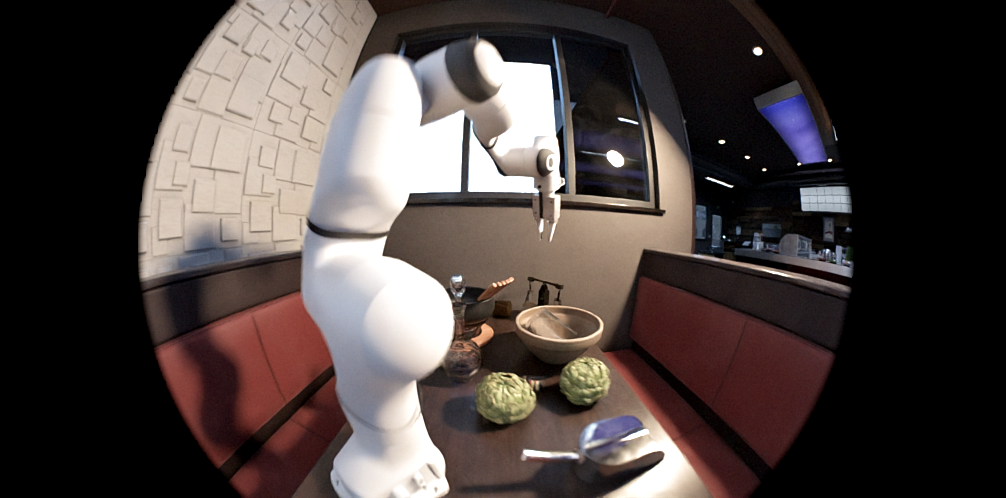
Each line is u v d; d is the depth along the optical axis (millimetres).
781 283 229
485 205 1064
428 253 1086
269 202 611
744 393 245
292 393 437
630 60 1003
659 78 967
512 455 284
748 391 231
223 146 281
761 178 2723
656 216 1056
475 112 371
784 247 941
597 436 281
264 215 585
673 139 1010
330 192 159
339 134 155
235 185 401
